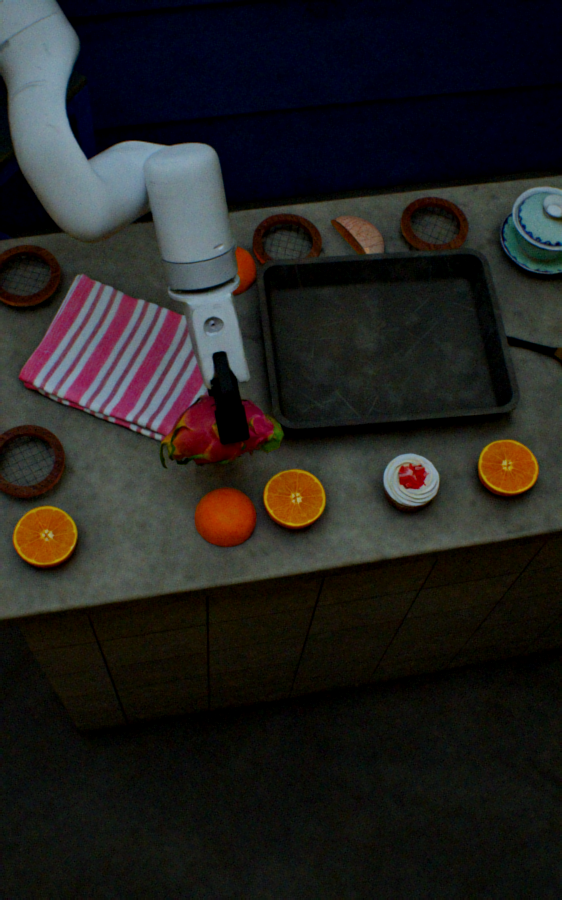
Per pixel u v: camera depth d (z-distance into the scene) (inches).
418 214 59.49
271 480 50.79
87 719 75.58
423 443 53.49
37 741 79.00
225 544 50.37
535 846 77.64
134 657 62.93
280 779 78.82
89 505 51.13
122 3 76.37
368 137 95.72
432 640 72.82
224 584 49.94
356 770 79.39
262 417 47.40
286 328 55.70
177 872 75.60
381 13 82.24
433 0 81.94
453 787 79.21
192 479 51.99
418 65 88.11
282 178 98.72
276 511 50.17
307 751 79.81
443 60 88.08
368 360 55.15
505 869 76.84
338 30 83.06
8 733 79.12
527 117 97.06
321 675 76.17
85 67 81.69
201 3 77.74
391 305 56.65
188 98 86.78
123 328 54.81
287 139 94.02
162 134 90.54
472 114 95.38
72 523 49.41
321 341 55.48
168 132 90.46
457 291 57.26
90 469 51.92
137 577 49.75
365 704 81.55
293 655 69.38
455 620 69.01
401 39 85.11
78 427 52.84
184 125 90.05
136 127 89.19
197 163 41.33
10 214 96.08
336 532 51.23
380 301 56.72
